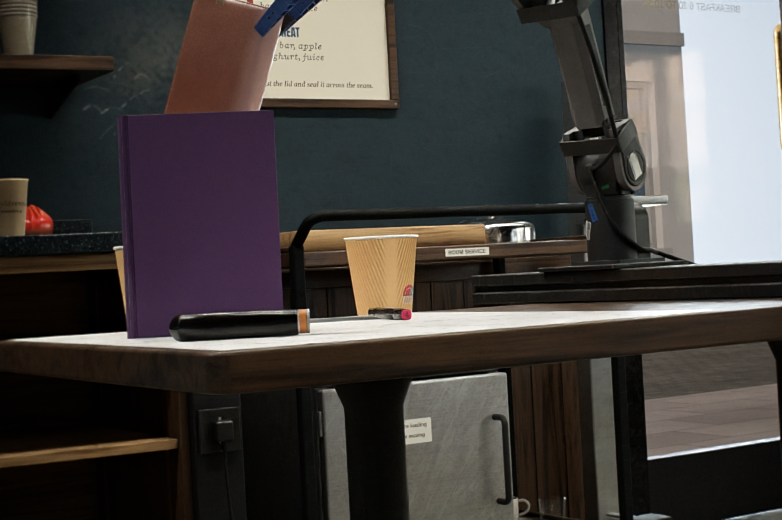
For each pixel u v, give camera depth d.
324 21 3.601
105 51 3.312
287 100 3.526
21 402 3.152
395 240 1.770
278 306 1.470
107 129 3.305
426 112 3.750
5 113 3.184
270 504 3.220
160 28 3.385
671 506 4.361
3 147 3.178
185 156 1.462
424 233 3.222
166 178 1.458
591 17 4.048
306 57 3.569
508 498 3.174
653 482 4.330
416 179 3.723
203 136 1.465
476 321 1.436
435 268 3.729
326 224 3.582
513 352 1.244
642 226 1.962
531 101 3.925
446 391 3.158
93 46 3.298
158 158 1.457
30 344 1.491
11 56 2.947
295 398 3.104
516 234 3.505
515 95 3.899
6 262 2.661
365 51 3.656
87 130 3.280
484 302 2.059
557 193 3.952
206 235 1.462
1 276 3.145
